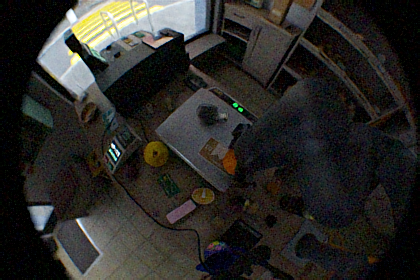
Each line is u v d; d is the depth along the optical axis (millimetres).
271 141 136
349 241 1241
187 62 568
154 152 397
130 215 1176
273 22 936
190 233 427
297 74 1218
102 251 970
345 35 549
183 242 414
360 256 167
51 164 655
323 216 91
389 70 507
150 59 400
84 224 1026
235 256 334
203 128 434
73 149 867
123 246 1052
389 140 81
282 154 133
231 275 135
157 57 419
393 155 67
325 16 549
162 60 451
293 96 99
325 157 81
